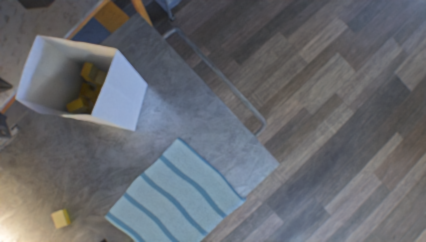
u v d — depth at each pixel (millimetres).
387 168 1854
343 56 1947
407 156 1864
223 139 974
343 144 1872
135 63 1005
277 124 1886
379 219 1811
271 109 1898
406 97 1915
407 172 1850
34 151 964
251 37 1957
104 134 974
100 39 1618
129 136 974
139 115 982
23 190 947
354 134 1881
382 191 1834
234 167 963
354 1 2000
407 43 1964
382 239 1795
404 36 1971
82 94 915
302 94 1912
